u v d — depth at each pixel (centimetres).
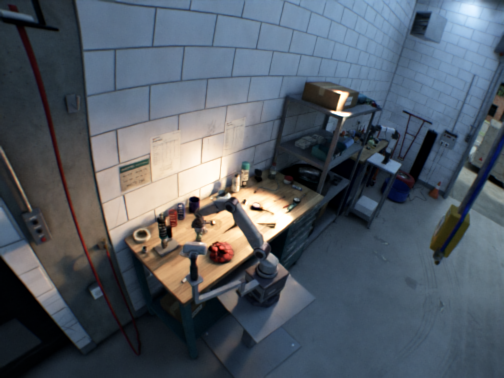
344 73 299.1
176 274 136.8
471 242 395.6
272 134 238.1
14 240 87.9
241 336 201.6
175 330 175.2
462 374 195.9
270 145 244.4
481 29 357.5
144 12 92.6
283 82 211.9
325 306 246.1
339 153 255.2
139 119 122.7
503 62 358.3
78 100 79.4
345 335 222.2
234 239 170.1
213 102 161.4
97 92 95.2
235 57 155.7
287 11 168.0
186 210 182.5
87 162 107.4
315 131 311.0
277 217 198.7
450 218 98.8
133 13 89.0
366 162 332.5
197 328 183.8
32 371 132.2
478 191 89.6
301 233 240.9
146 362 161.4
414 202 466.1
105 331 161.8
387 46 380.8
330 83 241.6
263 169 254.8
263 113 211.5
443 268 325.8
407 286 287.3
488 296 291.9
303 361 194.6
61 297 119.4
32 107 75.6
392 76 487.2
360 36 284.5
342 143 267.8
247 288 135.2
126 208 141.5
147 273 180.9
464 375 195.1
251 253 164.4
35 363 133.9
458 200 526.3
